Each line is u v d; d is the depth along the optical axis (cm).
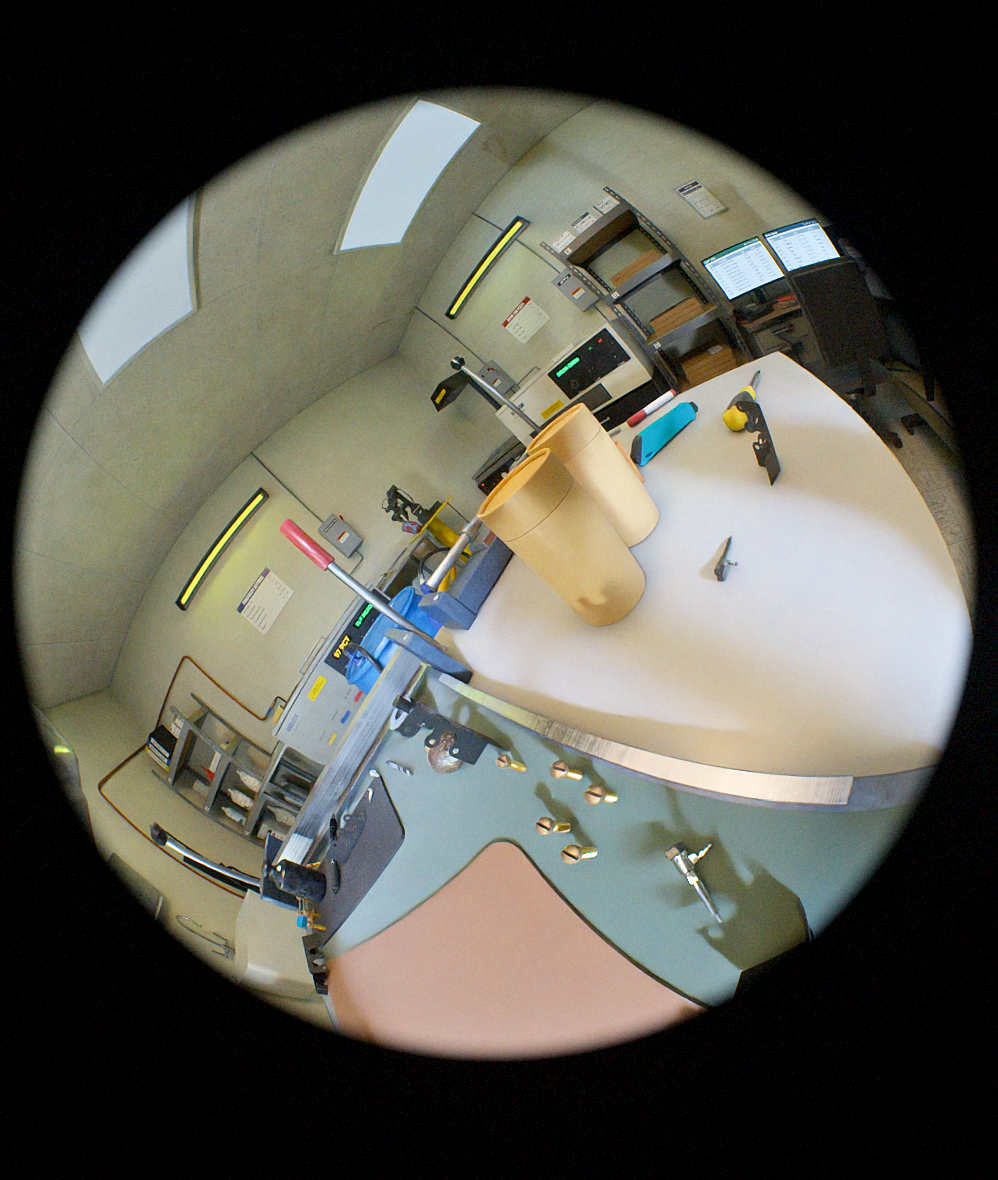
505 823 13.5
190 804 67.3
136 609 93.7
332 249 65.9
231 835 77.9
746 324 64.0
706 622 16.2
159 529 100.4
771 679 9.9
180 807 55.4
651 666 17.8
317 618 198.5
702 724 12.0
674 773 8.9
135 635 90.2
